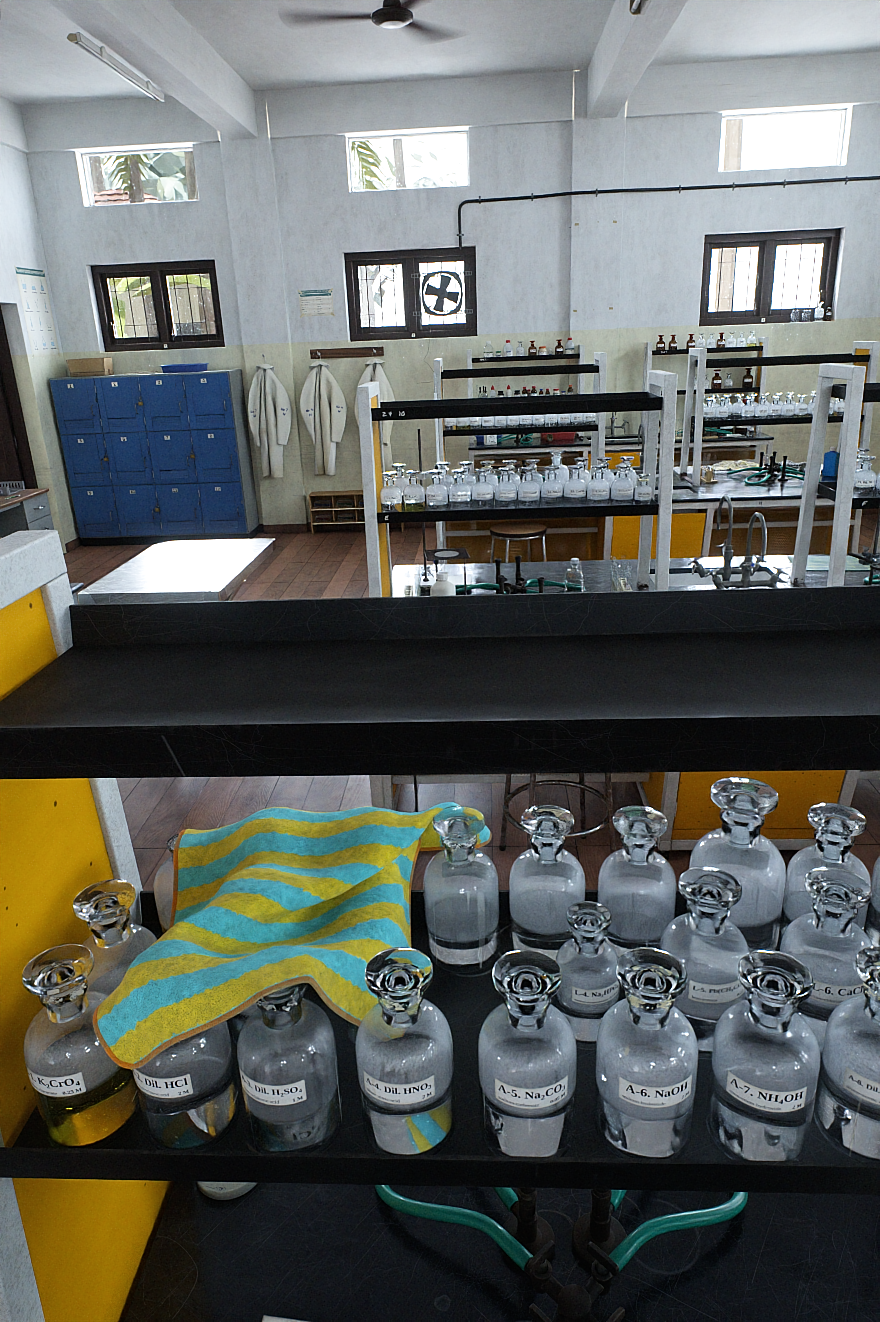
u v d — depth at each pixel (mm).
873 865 2881
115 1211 873
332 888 738
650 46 5124
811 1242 917
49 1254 744
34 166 7234
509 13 5460
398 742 527
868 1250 906
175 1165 633
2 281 6817
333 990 646
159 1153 626
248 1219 966
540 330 7488
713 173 6992
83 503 7817
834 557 2797
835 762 520
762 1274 888
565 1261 909
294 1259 922
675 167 6991
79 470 7710
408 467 7973
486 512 2829
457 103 6858
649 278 7295
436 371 5035
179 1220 969
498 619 760
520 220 7188
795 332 7386
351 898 753
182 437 7556
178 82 5425
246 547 4417
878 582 3081
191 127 7016
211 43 5770
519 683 660
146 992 612
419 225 7242
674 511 4973
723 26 5876
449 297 7505
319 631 772
